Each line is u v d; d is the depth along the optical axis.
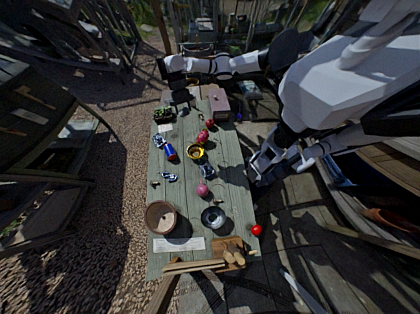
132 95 2.366
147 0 4.597
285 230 1.376
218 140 0.997
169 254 0.661
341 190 1.356
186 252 0.670
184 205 0.797
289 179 1.661
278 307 1.124
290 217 1.442
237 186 0.855
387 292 1.246
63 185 1.454
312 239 1.336
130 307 1.115
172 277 0.779
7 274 1.276
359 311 1.180
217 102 0.996
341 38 0.415
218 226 0.688
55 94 1.375
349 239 1.364
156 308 0.590
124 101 2.289
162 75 0.517
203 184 0.810
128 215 1.418
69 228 1.359
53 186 1.392
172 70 0.509
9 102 1.172
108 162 1.719
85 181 1.432
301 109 0.454
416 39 0.366
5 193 1.159
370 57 0.366
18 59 2.588
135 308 1.112
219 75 0.612
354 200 1.330
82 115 2.119
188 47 1.691
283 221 1.424
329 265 1.258
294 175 1.686
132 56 2.941
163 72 0.509
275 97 2.380
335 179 1.403
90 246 1.284
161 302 0.611
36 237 1.250
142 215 1.436
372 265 1.301
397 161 0.940
